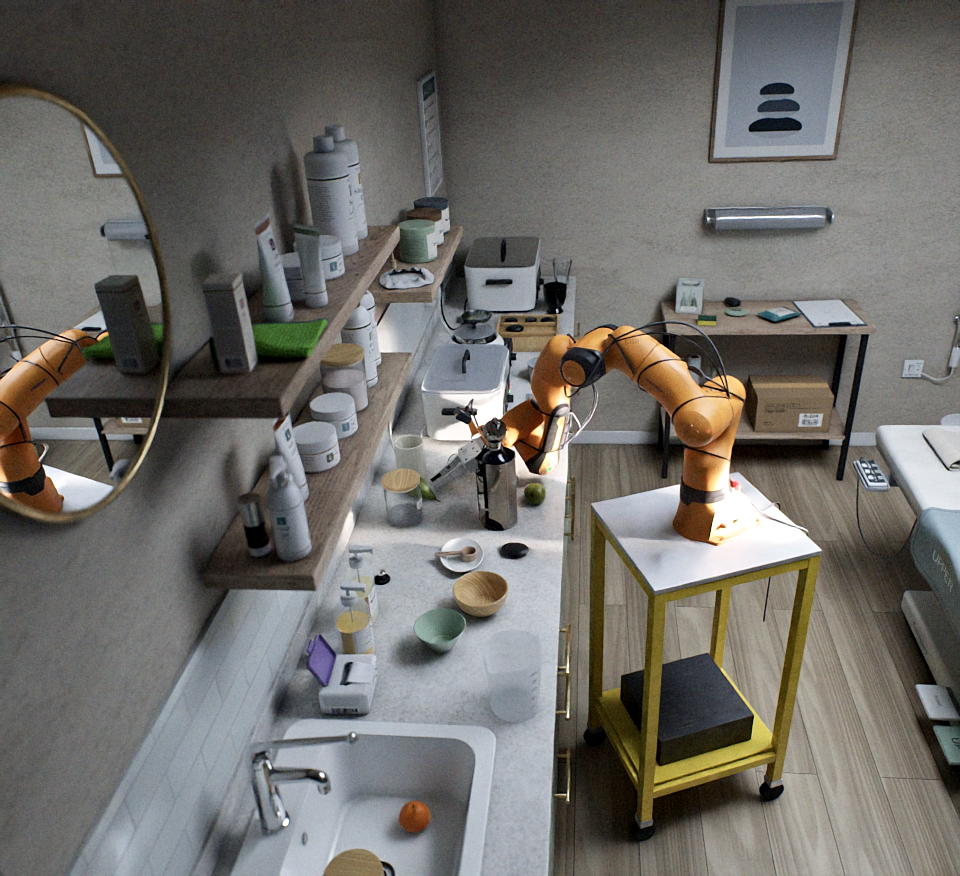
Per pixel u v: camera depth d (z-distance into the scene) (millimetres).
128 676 1221
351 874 1447
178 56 1353
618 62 3580
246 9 1618
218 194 1503
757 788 2624
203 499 1455
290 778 1450
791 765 2691
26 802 1000
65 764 1075
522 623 1971
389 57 2770
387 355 2169
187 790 1388
